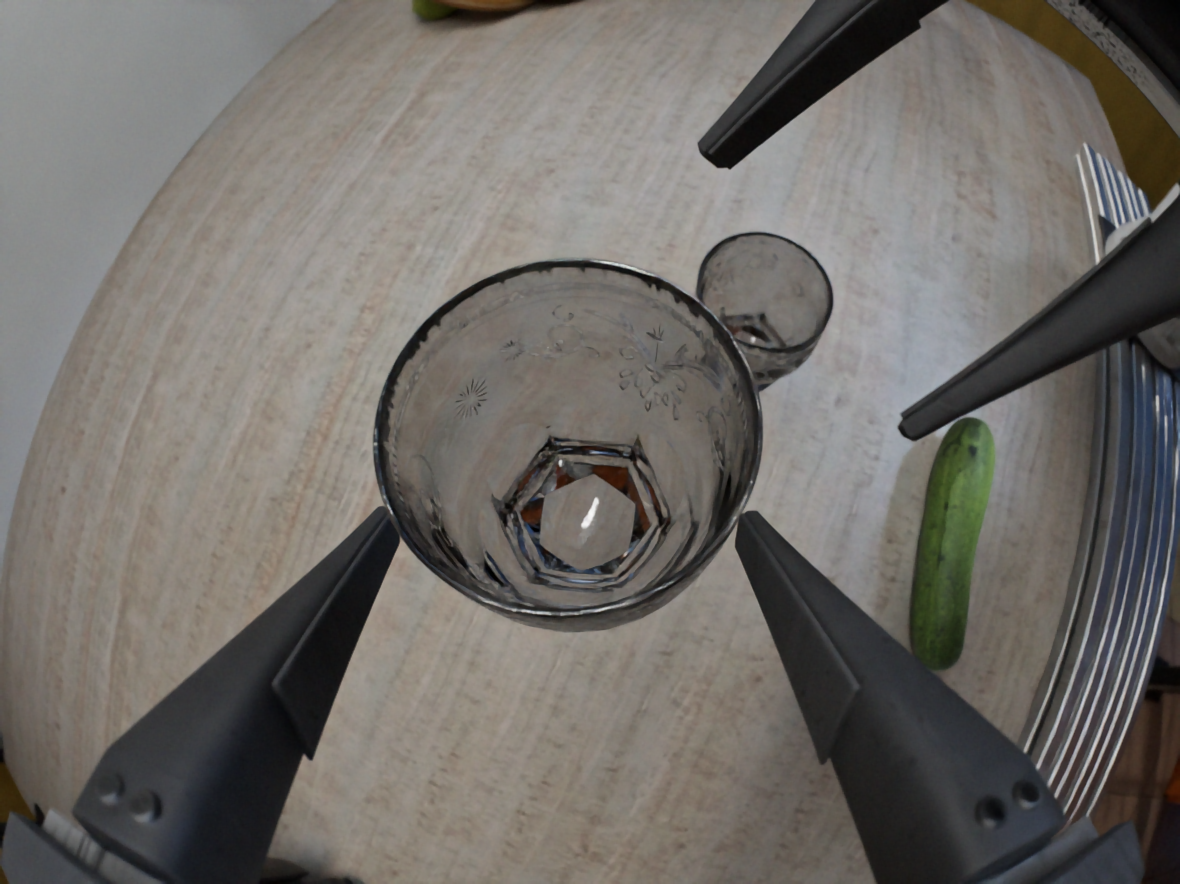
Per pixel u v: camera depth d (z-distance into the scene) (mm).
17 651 397
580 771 312
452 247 423
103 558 402
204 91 520
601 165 427
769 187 402
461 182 442
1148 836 612
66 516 426
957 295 359
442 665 340
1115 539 255
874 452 339
